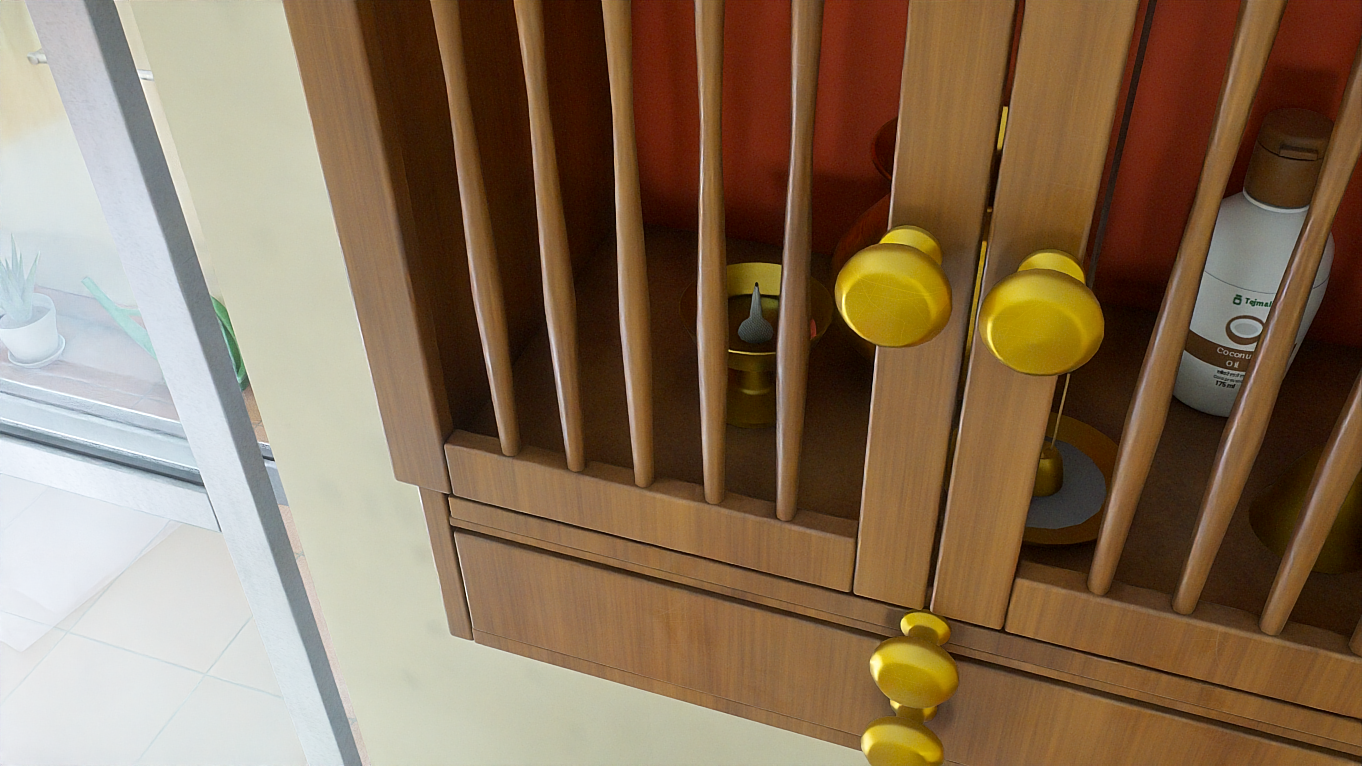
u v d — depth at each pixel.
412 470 0.529
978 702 0.519
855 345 0.557
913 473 0.436
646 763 1.054
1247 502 0.521
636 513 0.498
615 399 0.578
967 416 0.413
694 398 0.578
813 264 0.660
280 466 0.965
